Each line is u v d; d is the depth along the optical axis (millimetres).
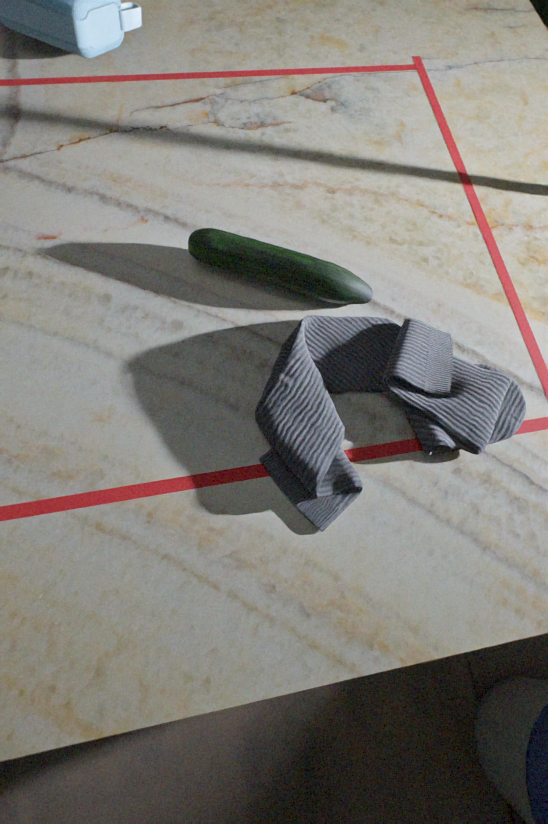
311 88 604
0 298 453
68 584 361
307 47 636
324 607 368
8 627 347
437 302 488
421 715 960
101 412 416
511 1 715
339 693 965
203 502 392
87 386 424
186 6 651
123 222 499
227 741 919
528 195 558
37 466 394
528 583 386
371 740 937
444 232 526
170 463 403
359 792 903
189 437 413
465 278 503
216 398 429
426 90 619
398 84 620
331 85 609
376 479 411
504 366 464
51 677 337
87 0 532
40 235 485
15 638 344
